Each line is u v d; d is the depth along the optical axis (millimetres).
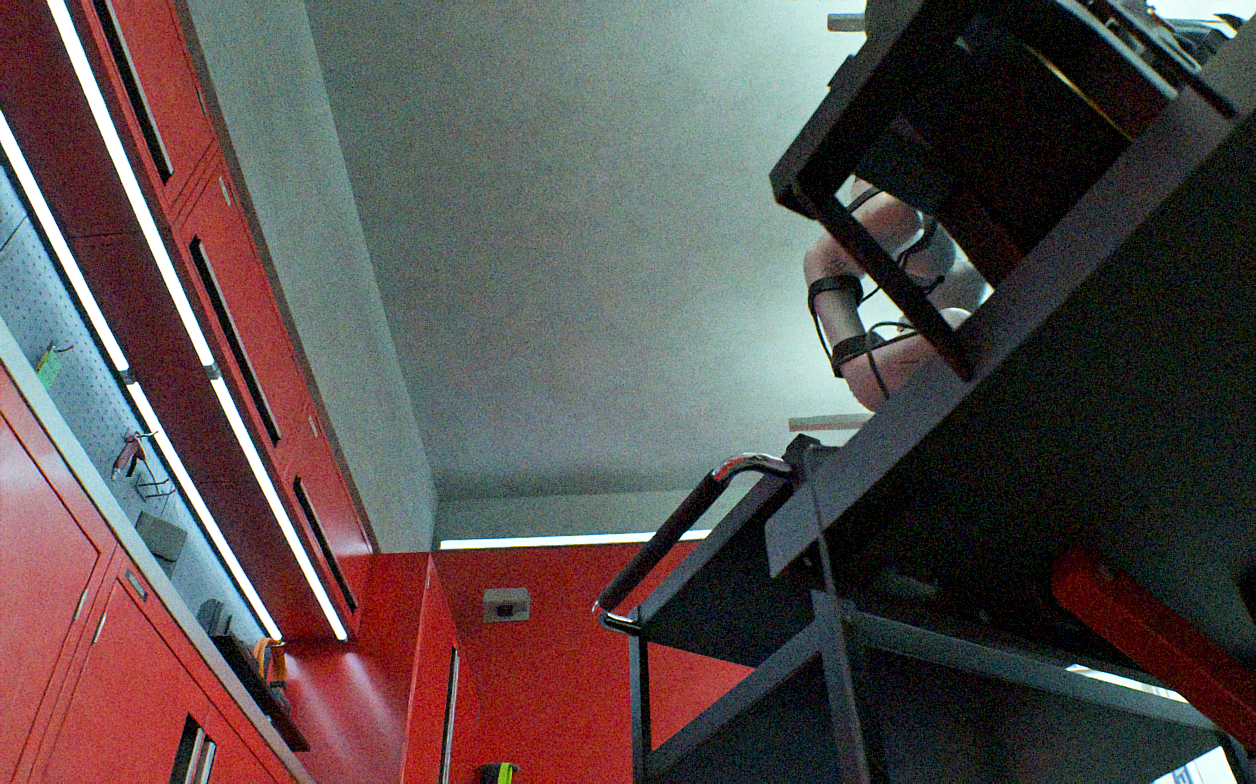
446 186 3297
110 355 1962
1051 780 1299
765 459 1135
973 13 703
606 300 3693
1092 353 774
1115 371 790
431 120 3108
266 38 2482
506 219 3408
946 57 733
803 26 2909
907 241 1189
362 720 2632
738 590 1344
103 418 1925
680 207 3396
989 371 713
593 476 4441
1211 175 647
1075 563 942
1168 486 909
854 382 1138
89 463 1141
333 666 2759
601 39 2926
